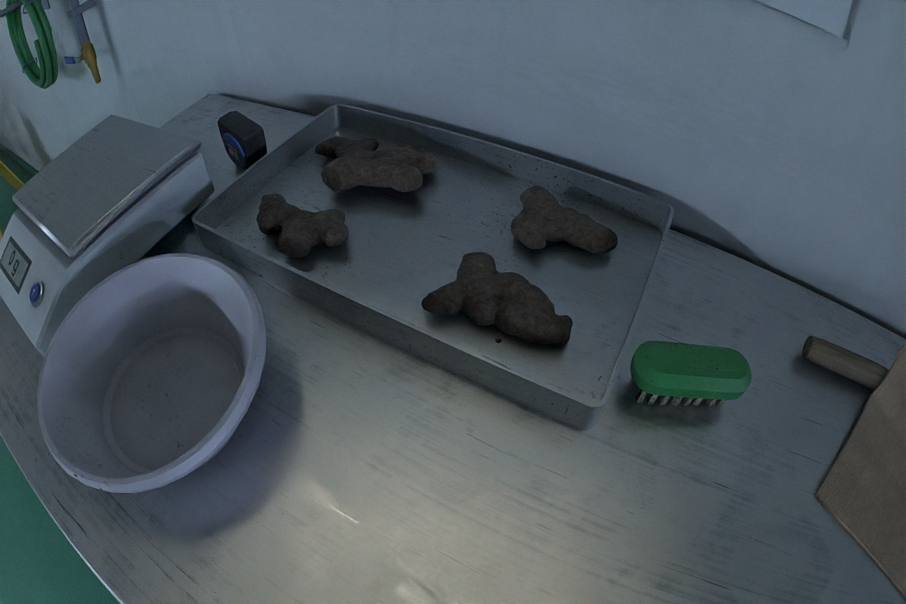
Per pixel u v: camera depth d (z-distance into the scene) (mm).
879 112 317
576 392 409
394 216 554
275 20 635
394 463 377
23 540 988
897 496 297
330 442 388
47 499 331
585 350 435
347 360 439
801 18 305
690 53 406
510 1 466
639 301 469
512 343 443
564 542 330
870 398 364
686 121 459
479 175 599
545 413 399
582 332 448
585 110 517
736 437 373
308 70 679
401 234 535
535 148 588
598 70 474
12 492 1086
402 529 342
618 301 470
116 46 886
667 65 429
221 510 346
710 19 370
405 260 510
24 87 1447
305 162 630
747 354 427
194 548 323
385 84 632
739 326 449
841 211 410
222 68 768
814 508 318
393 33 566
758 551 304
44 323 409
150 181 480
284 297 488
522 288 444
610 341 441
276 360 440
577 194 565
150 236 514
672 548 318
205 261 419
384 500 357
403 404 411
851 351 387
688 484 351
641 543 324
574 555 323
